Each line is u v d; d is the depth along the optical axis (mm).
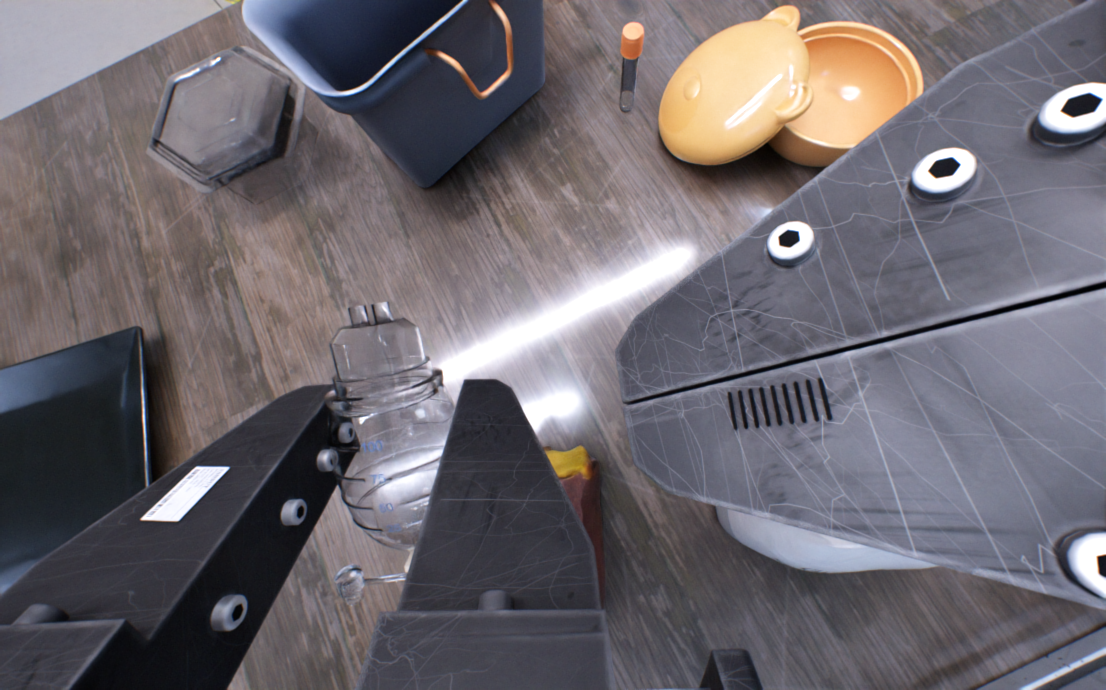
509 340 365
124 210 439
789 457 57
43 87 791
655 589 313
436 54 280
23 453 383
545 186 392
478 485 92
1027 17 376
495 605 64
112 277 423
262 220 418
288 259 406
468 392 121
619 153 391
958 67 56
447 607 70
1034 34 52
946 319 51
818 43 357
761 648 298
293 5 304
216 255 415
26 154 470
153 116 462
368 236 401
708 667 64
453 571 75
